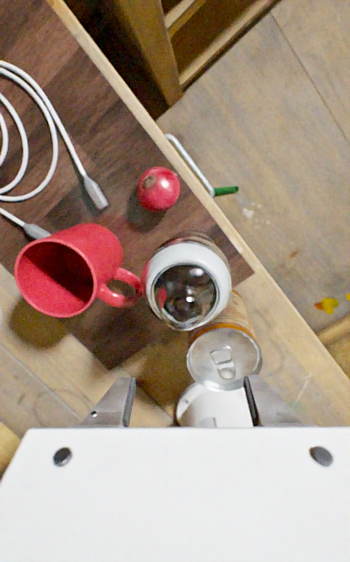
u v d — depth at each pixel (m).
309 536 0.073
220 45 0.875
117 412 0.135
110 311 0.387
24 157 0.325
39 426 0.474
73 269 0.367
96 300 0.384
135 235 0.349
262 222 1.160
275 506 0.079
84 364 0.423
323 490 0.082
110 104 0.303
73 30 0.285
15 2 0.281
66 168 0.329
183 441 0.096
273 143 1.061
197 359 0.278
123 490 0.083
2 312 0.405
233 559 0.069
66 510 0.079
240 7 0.841
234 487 0.083
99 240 0.306
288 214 1.141
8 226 0.359
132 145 0.315
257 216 1.154
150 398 0.434
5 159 0.332
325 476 0.085
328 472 0.086
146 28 0.518
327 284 1.223
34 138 0.321
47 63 0.296
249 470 0.087
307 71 0.978
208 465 0.089
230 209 1.154
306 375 0.396
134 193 0.332
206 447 0.094
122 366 0.420
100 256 0.288
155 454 0.092
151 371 0.417
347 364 1.133
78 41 0.288
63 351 0.418
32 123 0.316
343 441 0.094
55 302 0.304
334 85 0.985
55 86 0.302
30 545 0.073
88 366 0.424
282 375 0.400
